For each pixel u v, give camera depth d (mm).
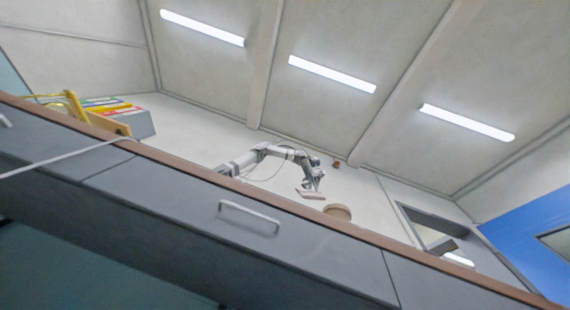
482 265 1631
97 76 1737
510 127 1742
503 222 1604
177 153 1436
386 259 383
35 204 464
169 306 653
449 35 1358
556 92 1509
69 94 652
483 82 1589
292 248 335
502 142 1839
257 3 1650
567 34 1307
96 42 1635
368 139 2026
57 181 327
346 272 327
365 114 2012
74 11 1431
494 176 2003
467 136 1887
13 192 447
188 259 419
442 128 1900
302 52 1798
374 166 2393
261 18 1589
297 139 2439
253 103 2113
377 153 2267
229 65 2060
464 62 1540
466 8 1255
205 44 1986
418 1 1392
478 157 1988
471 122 1746
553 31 1315
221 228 325
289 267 314
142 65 2128
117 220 376
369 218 1484
